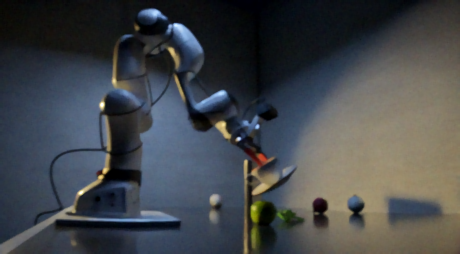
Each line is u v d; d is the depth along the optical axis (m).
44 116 1.597
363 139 1.414
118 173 0.728
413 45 1.203
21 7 1.654
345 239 0.479
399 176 1.194
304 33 2.009
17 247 0.304
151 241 0.445
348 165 1.481
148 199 1.797
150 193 1.814
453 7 1.021
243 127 0.876
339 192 1.509
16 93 1.539
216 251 0.385
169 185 1.891
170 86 2.084
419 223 0.651
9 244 0.322
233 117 0.902
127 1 2.076
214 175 2.082
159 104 2.003
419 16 1.181
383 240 0.447
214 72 2.322
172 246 0.411
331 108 1.661
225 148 2.190
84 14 1.877
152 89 2.005
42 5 1.733
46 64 1.671
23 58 1.602
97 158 1.701
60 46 1.742
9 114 1.493
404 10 1.260
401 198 1.166
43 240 0.373
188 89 0.875
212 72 2.312
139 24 0.834
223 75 2.362
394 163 1.228
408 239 0.437
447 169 0.996
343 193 1.482
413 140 1.156
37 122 1.568
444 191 0.993
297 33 2.090
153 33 0.860
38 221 1.442
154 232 0.548
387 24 1.351
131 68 0.833
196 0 2.423
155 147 1.909
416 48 1.188
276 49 2.341
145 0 2.160
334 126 1.618
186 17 2.320
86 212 0.661
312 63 1.882
